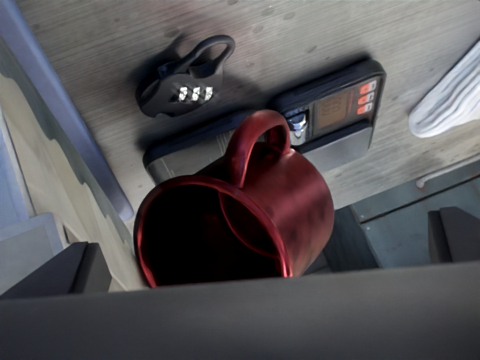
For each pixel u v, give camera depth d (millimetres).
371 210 1760
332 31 348
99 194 319
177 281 390
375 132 505
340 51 370
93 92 315
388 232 1739
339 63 383
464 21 395
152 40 296
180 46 308
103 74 305
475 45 429
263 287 50
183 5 282
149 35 292
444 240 115
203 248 416
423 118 483
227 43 303
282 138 388
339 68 388
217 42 300
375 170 591
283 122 370
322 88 381
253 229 429
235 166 343
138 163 400
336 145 444
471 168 1786
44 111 242
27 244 145
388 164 590
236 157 341
